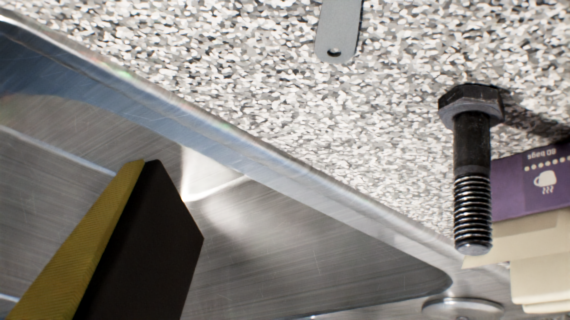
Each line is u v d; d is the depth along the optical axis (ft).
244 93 1.067
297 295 2.242
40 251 2.473
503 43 0.898
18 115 2.379
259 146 1.196
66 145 2.549
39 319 0.188
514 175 1.133
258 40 0.944
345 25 0.887
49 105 2.296
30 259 2.442
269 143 1.204
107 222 0.218
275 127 1.152
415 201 1.358
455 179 0.962
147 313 0.214
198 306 2.625
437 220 1.430
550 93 0.988
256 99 1.079
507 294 1.791
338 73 0.995
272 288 2.343
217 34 0.941
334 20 0.880
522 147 1.131
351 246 2.132
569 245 1.011
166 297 0.227
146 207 0.228
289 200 2.422
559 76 0.950
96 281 0.198
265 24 0.912
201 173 2.650
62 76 1.060
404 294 1.925
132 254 0.213
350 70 0.986
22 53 1.015
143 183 0.234
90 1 0.905
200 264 2.701
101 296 0.193
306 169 1.261
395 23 0.884
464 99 0.970
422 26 0.884
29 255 2.443
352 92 1.035
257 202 2.555
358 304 2.041
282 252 2.363
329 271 2.169
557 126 1.064
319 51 0.942
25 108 2.330
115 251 0.206
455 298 1.850
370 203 1.364
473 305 1.843
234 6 0.885
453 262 1.619
